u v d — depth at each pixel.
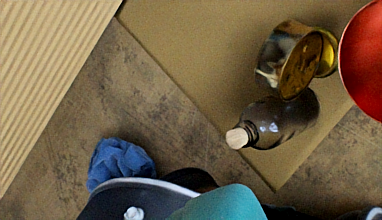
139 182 0.511
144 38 0.741
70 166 0.845
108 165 0.766
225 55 0.685
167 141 0.749
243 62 0.674
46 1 0.389
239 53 0.675
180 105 0.730
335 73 0.621
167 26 0.720
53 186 0.870
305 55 0.585
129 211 0.490
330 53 0.610
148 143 0.765
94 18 0.435
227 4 0.673
